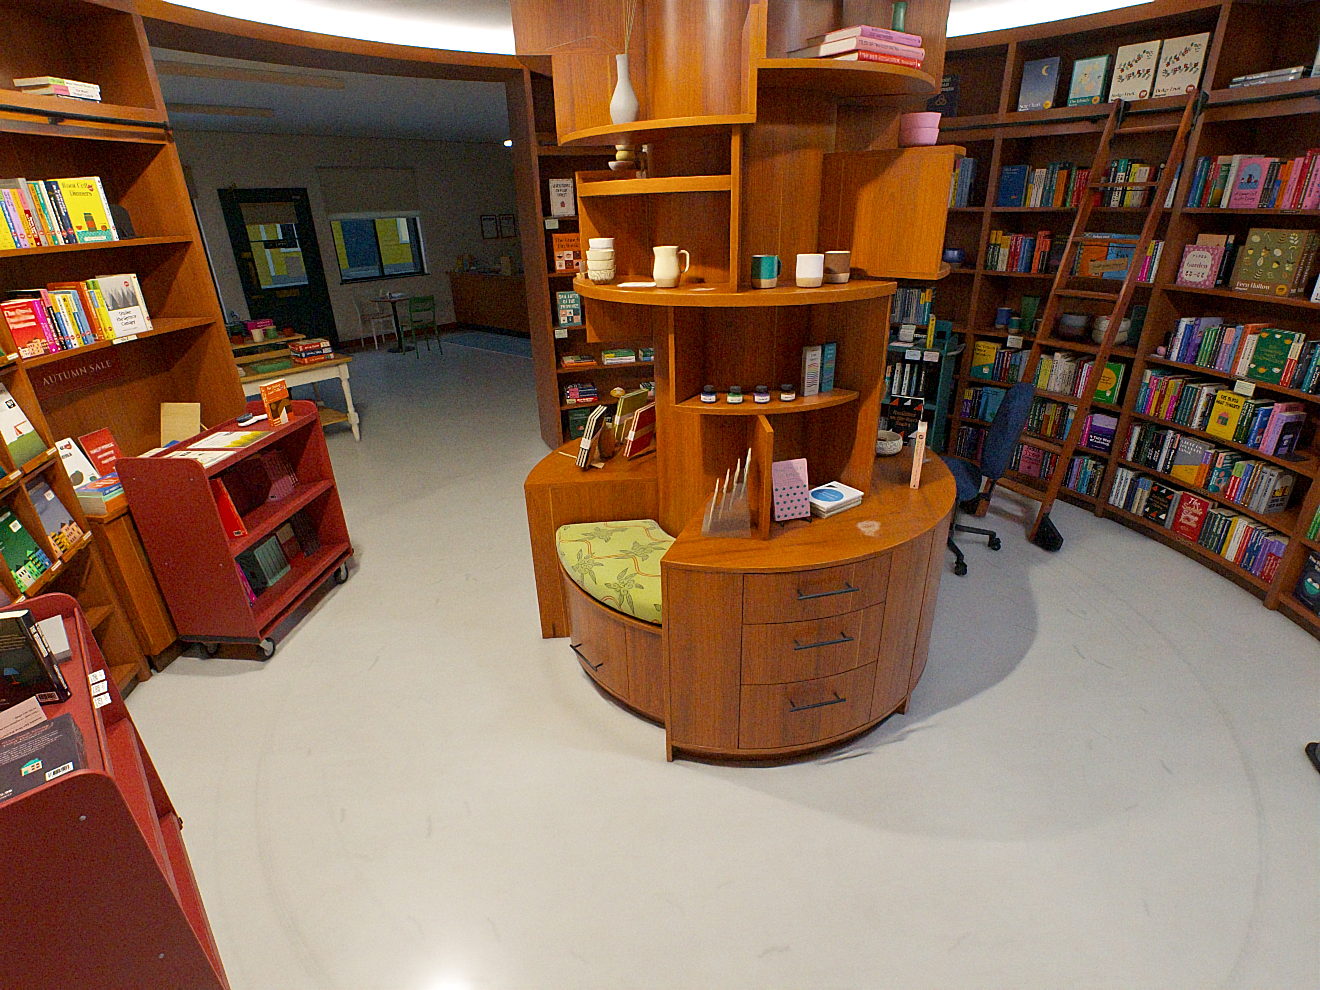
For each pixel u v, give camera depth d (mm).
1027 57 3800
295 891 1911
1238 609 3076
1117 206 3563
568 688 2710
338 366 5401
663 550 2505
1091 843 1985
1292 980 1603
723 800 2180
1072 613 3092
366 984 1672
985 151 4261
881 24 2000
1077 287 4086
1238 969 1634
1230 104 2945
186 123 7116
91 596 2604
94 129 2570
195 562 2667
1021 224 4264
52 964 1109
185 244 3051
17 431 2224
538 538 2815
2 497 2060
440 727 2521
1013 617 3078
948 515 2302
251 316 8618
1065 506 4155
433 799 2210
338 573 3468
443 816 2147
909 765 2291
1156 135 3555
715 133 1930
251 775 2318
